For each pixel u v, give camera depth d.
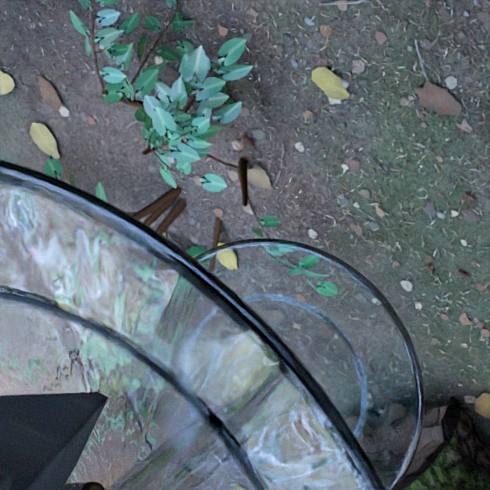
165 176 1.832
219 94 1.788
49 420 0.126
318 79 1.795
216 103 1.798
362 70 1.744
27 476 0.105
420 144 1.765
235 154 1.985
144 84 1.867
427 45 1.661
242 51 1.720
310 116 1.849
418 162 1.785
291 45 1.790
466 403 2.022
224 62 1.735
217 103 1.798
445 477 1.896
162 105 1.880
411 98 1.727
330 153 1.871
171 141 1.743
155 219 2.119
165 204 2.119
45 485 0.119
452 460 1.912
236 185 2.025
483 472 1.968
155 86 1.859
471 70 1.646
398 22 1.665
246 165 1.963
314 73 1.793
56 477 0.129
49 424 0.124
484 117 1.675
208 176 1.783
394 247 1.909
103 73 1.860
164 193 2.098
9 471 0.104
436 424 1.947
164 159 1.832
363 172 1.853
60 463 0.125
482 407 2.003
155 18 1.874
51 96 2.146
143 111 1.918
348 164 1.863
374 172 1.843
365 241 1.933
